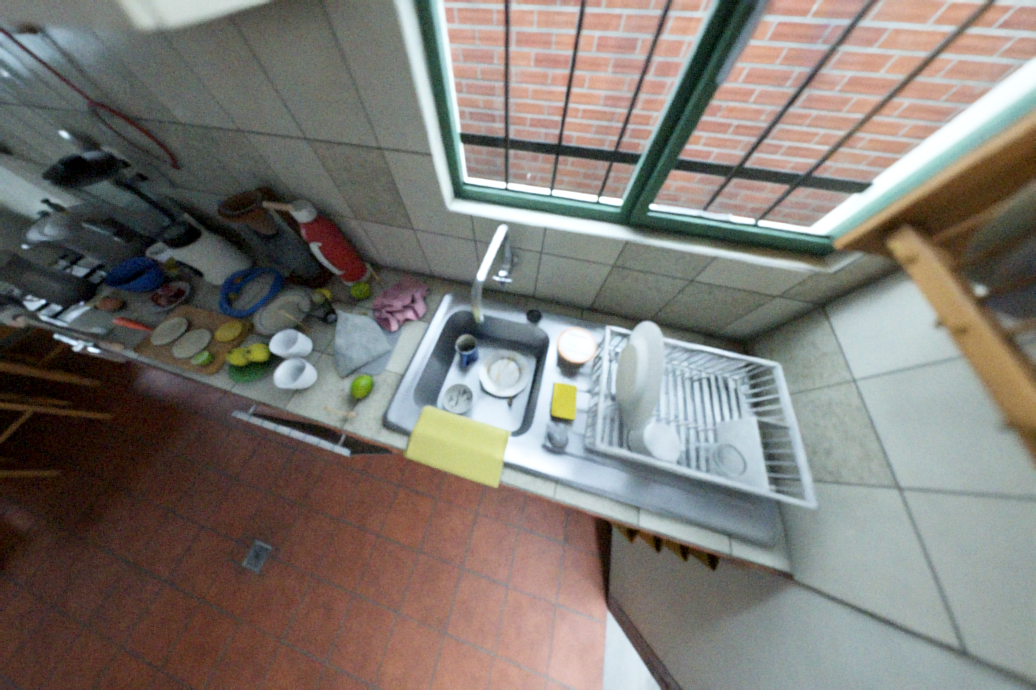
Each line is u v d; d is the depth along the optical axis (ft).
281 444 4.696
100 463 4.555
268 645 3.405
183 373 2.266
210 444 4.704
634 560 3.224
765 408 1.818
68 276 2.677
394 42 1.145
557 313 2.495
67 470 4.501
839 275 1.538
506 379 2.725
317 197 2.186
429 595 3.646
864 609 1.224
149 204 1.995
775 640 1.563
